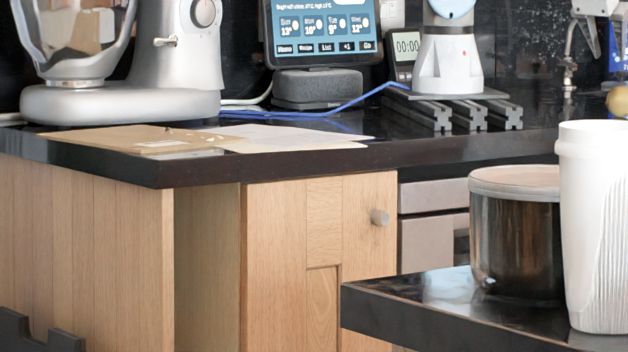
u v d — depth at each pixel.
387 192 2.943
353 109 3.407
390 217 2.950
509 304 1.669
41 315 3.046
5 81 3.227
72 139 2.875
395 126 3.125
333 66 3.635
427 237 2.992
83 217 2.908
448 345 1.638
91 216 2.885
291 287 2.847
